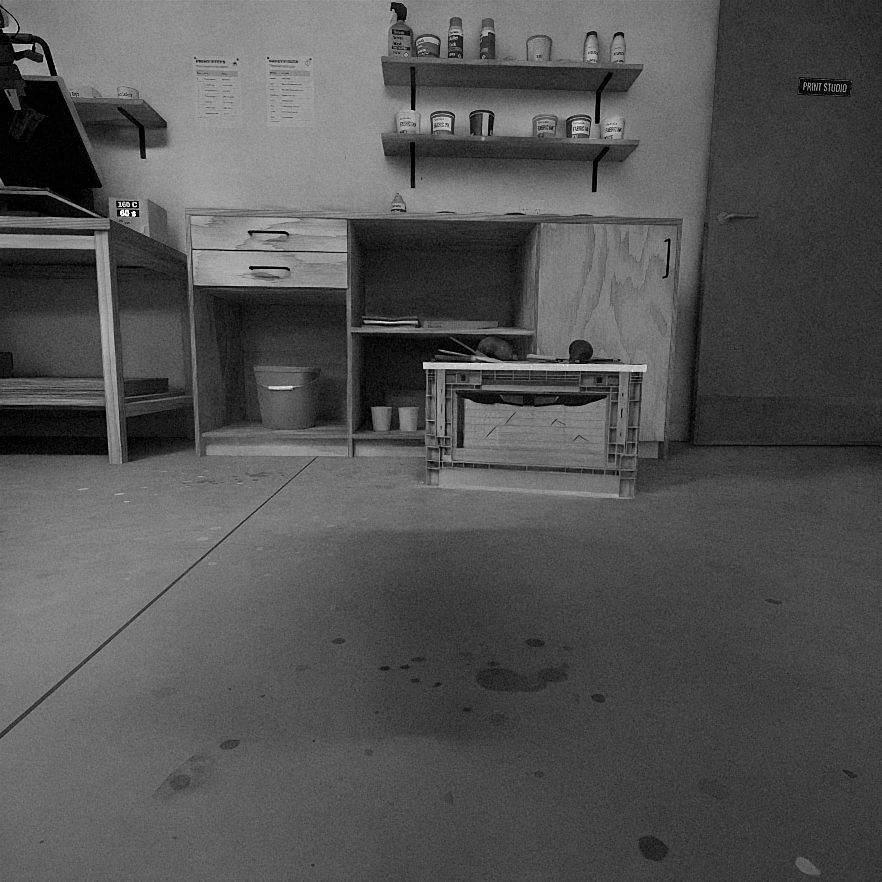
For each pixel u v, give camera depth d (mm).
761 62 2369
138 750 520
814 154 2433
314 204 2581
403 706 592
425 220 2038
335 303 2493
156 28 2464
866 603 866
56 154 2179
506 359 1771
